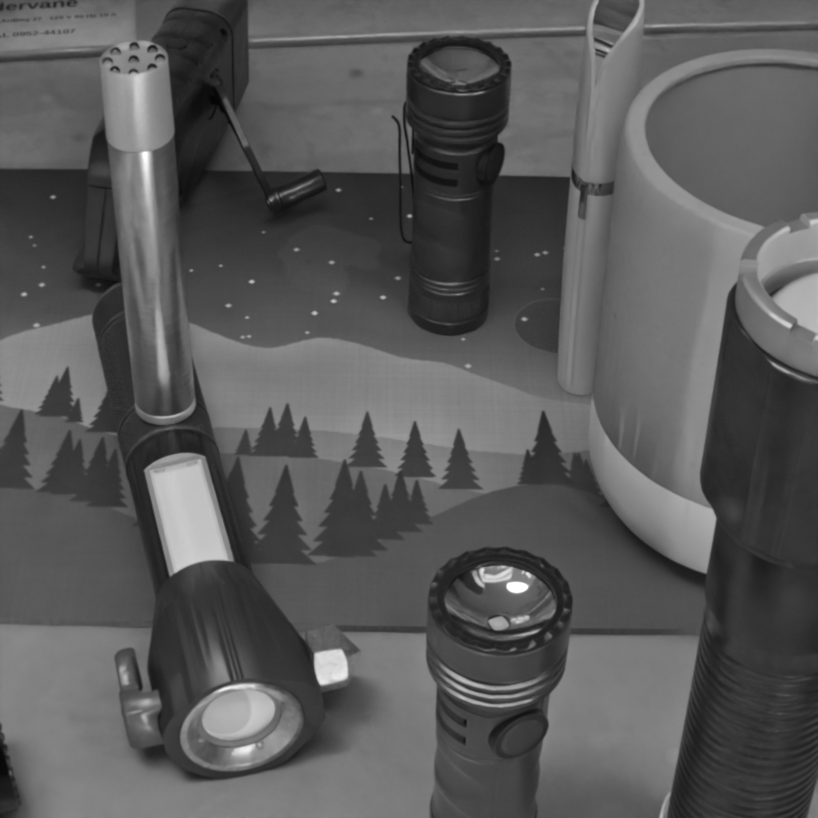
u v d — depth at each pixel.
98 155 0.662
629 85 0.572
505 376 0.653
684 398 0.534
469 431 0.632
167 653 0.521
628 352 0.546
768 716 0.433
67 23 0.828
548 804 0.524
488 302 0.673
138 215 0.538
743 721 0.436
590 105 0.577
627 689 0.555
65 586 0.576
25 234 0.706
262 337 0.665
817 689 0.429
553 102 0.787
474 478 0.616
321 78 0.796
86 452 0.620
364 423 0.634
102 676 0.553
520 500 0.609
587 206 0.598
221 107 0.724
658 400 0.541
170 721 0.507
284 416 0.635
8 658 0.557
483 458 0.623
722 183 0.588
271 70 0.799
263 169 0.745
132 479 0.582
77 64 0.800
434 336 0.668
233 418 0.634
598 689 0.555
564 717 0.547
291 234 0.710
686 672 0.560
